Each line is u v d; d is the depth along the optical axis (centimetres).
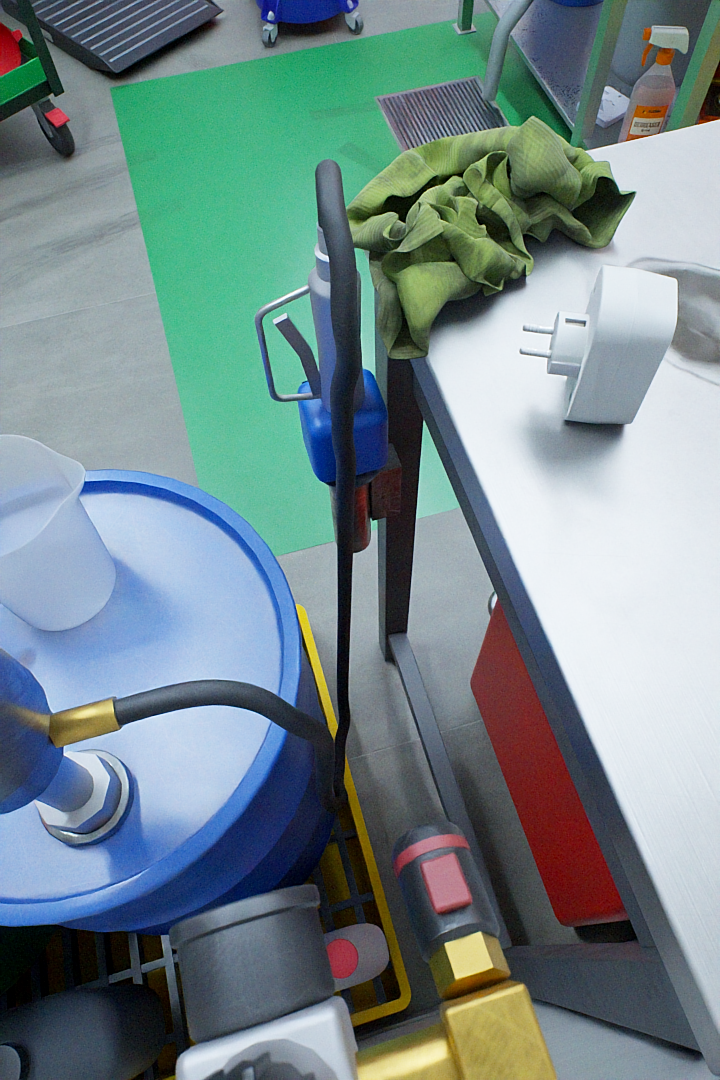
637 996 44.7
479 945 21.8
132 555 69.7
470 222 52.1
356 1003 110.7
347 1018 21.6
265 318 176.6
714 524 45.2
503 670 97.5
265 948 20.4
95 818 56.1
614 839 39.9
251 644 65.2
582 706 40.3
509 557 45.1
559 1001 66.3
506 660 94.8
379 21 233.3
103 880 56.7
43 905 54.6
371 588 143.2
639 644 41.8
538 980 73.1
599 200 57.4
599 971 51.3
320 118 211.7
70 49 227.8
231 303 179.3
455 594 142.0
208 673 64.1
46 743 44.0
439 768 114.4
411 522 94.0
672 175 60.0
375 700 133.0
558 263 55.9
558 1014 70.3
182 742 61.4
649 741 39.3
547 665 43.4
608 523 45.5
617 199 55.7
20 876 57.1
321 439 64.1
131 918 65.9
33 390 169.0
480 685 113.1
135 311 179.3
